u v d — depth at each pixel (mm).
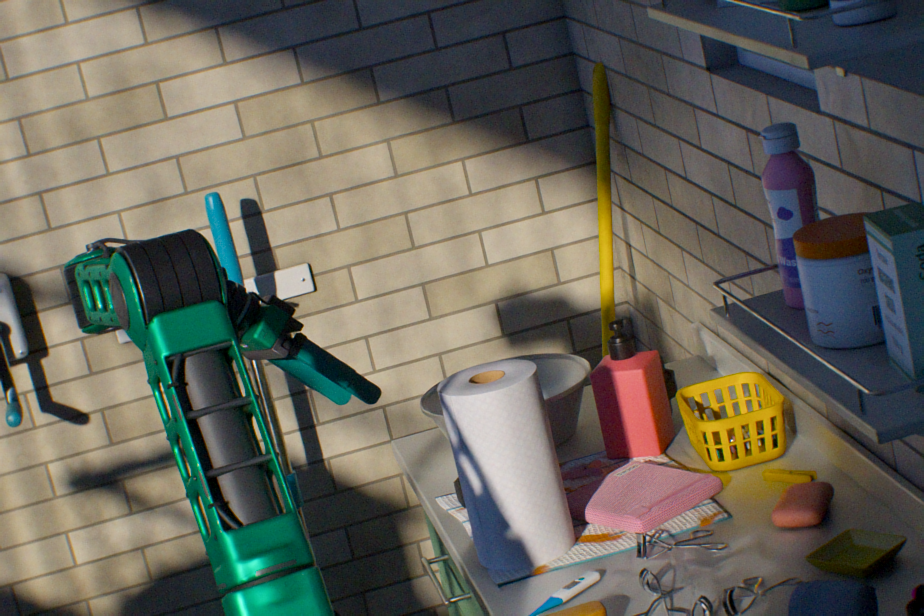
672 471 2779
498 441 2594
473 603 2917
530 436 2606
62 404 3628
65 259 3572
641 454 2915
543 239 3720
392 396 3735
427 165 3651
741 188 2870
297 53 3566
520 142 3673
